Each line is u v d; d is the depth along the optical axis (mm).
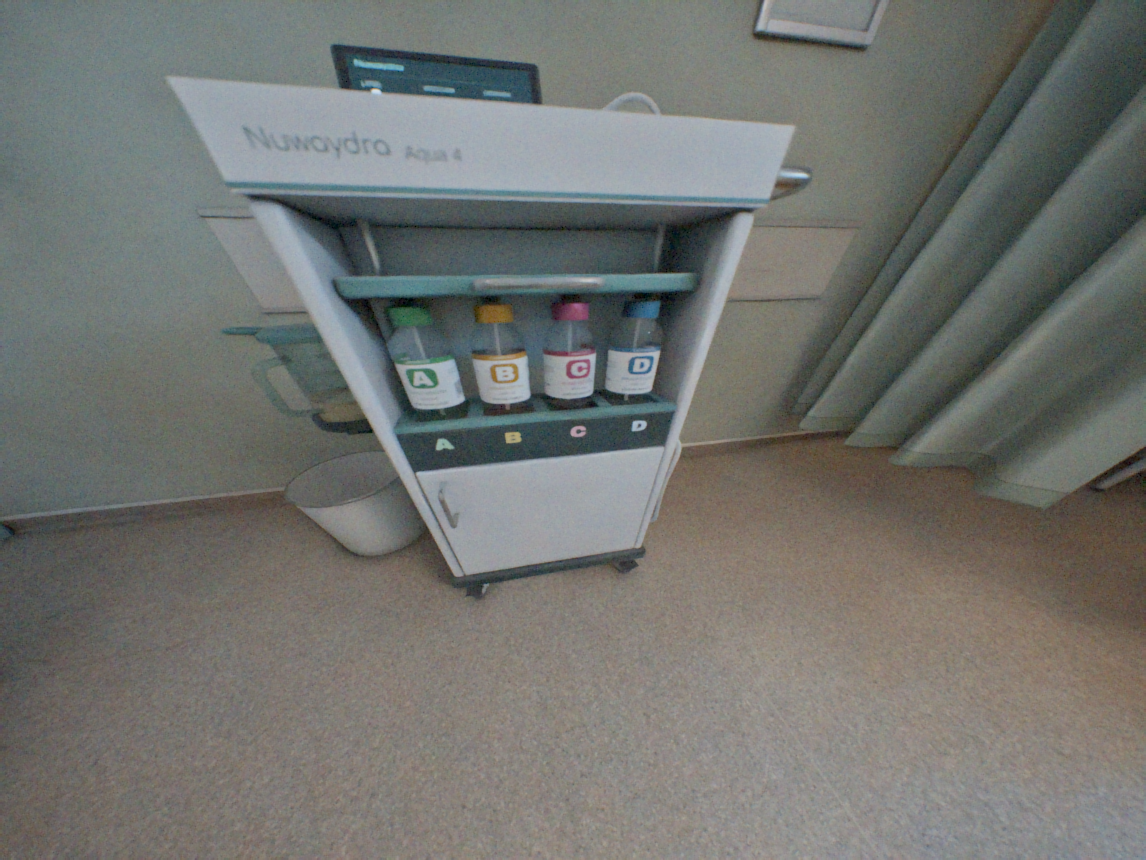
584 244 339
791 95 575
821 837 374
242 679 541
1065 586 677
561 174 219
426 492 417
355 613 650
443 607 659
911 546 789
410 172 205
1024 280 614
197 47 429
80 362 653
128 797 415
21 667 565
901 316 793
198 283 601
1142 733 455
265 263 597
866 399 967
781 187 264
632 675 535
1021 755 436
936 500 956
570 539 574
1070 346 588
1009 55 594
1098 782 411
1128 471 927
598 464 444
